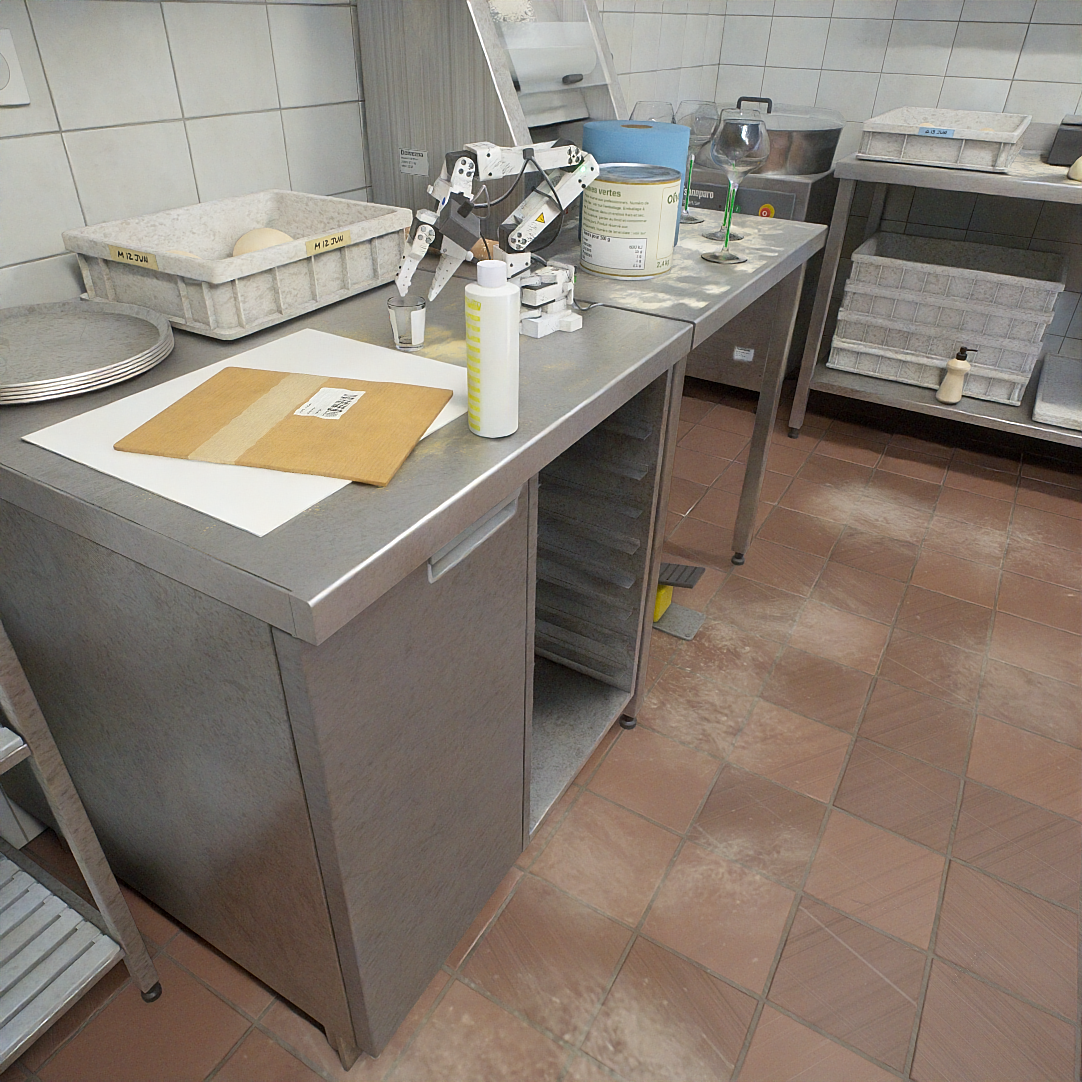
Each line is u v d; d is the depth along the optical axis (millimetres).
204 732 795
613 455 1292
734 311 1295
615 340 1075
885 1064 1136
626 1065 1126
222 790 841
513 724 1062
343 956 892
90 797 1089
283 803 778
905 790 1537
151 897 1165
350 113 1536
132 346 964
